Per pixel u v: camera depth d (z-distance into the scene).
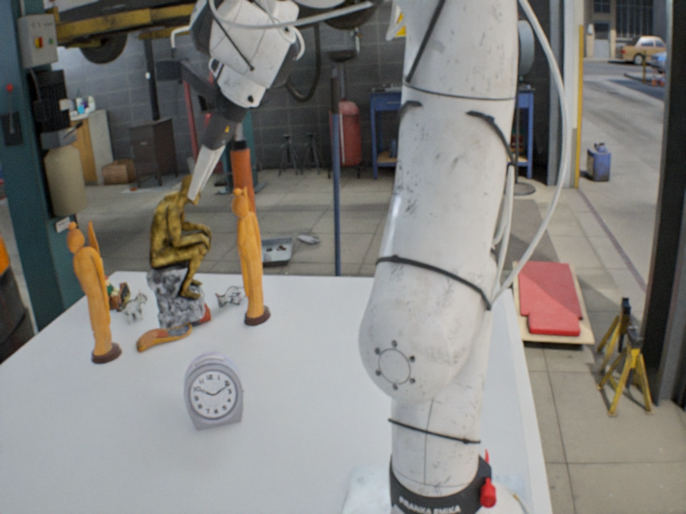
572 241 3.838
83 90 7.094
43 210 2.784
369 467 0.834
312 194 5.544
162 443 0.913
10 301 1.530
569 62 4.729
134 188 6.442
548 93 5.714
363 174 6.161
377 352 0.449
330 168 6.100
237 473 0.839
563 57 4.765
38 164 2.727
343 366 1.108
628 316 2.274
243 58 0.771
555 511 1.664
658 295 2.207
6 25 2.458
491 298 0.524
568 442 1.960
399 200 0.482
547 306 2.756
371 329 0.456
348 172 6.307
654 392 2.096
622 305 2.292
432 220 0.455
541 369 2.430
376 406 0.977
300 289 1.467
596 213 4.367
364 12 4.257
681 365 2.017
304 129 6.536
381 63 6.064
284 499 0.783
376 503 0.750
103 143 7.074
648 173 5.473
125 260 4.219
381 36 5.964
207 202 5.619
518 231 4.105
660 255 2.151
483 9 0.402
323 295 1.422
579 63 4.704
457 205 0.450
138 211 5.560
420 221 0.461
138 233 4.849
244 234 1.235
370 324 0.457
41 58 2.580
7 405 1.021
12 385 1.092
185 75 0.908
